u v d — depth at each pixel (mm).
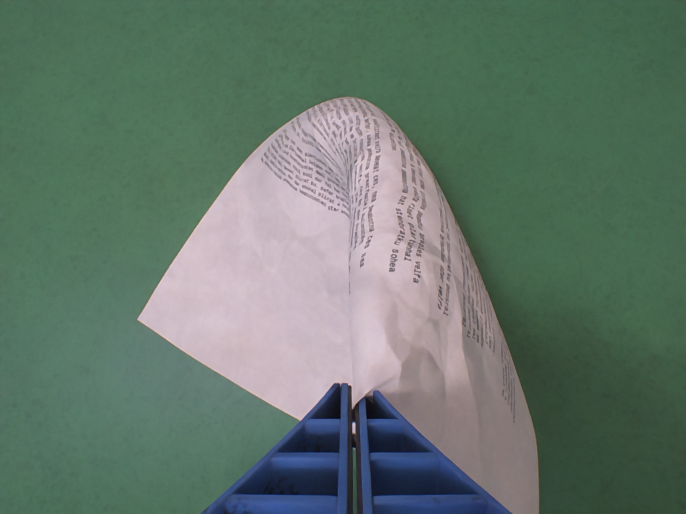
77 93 406
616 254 343
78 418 354
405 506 86
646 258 340
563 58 374
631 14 376
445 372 148
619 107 363
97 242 379
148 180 385
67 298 372
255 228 350
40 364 364
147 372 356
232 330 355
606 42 374
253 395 346
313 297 321
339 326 321
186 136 390
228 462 339
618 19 377
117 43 412
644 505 312
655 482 314
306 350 340
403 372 132
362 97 383
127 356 360
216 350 353
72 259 378
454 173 364
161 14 414
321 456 100
